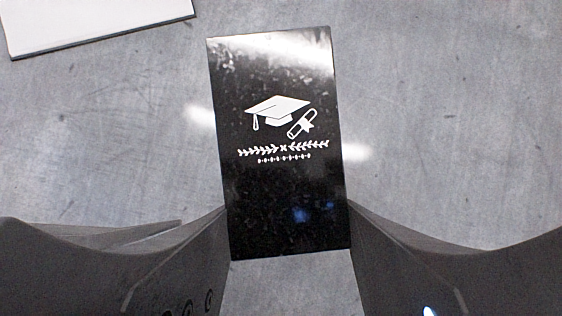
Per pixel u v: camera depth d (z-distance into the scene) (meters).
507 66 0.305
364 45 0.307
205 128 0.298
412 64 0.305
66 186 0.292
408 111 0.300
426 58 0.306
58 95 0.301
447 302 0.054
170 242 0.076
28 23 0.301
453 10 0.311
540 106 0.301
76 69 0.304
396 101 0.301
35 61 0.305
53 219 0.288
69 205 0.290
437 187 0.292
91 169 0.293
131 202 0.290
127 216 0.289
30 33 0.301
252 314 0.280
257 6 0.311
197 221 0.099
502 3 0.312
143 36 0.308
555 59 0.306
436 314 0.058
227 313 0.280
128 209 0.290
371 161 0.295
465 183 0.293
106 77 0.303
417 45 0.307
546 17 0.311
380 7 0.312
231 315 0.280
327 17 0.310
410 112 0.300
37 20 0.302
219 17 0.310
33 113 0.299
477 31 0.309
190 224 0.095
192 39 0.307
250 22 0.309
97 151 0.295
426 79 0.304
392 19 0.310
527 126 0.299
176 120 0.299
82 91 0.302
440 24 0.310
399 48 0.307
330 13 0.311
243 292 0.282
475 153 0.296
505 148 0.297
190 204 0.290
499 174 0.294
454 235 0.288
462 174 0.294
